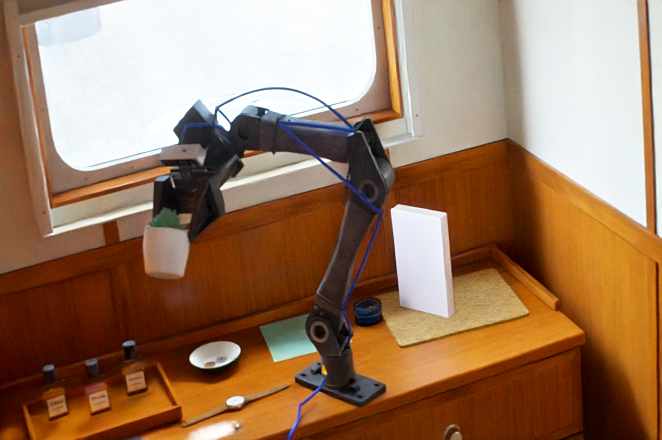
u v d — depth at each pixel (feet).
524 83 8.637
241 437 7.347
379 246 8.969
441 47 8.761
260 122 7.269
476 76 8.905
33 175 7.882
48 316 8.273
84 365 8.344
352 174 7.166
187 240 7.034
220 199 7.173
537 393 7.936
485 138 9.046
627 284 7.658
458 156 8.967
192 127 7.398
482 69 8.907
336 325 7.540
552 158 8.417
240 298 8.708
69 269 8.209
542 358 7.854
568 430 8.090
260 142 7.294
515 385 7.863
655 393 7.489
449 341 8.078
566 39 7.873
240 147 7.347
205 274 8.580
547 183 8.486
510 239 9.318
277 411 7.572
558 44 8.000
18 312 8.195
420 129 8.712
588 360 8.413
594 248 8.030
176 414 7.615
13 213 8.027
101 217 8.147
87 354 8.430
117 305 8.402
